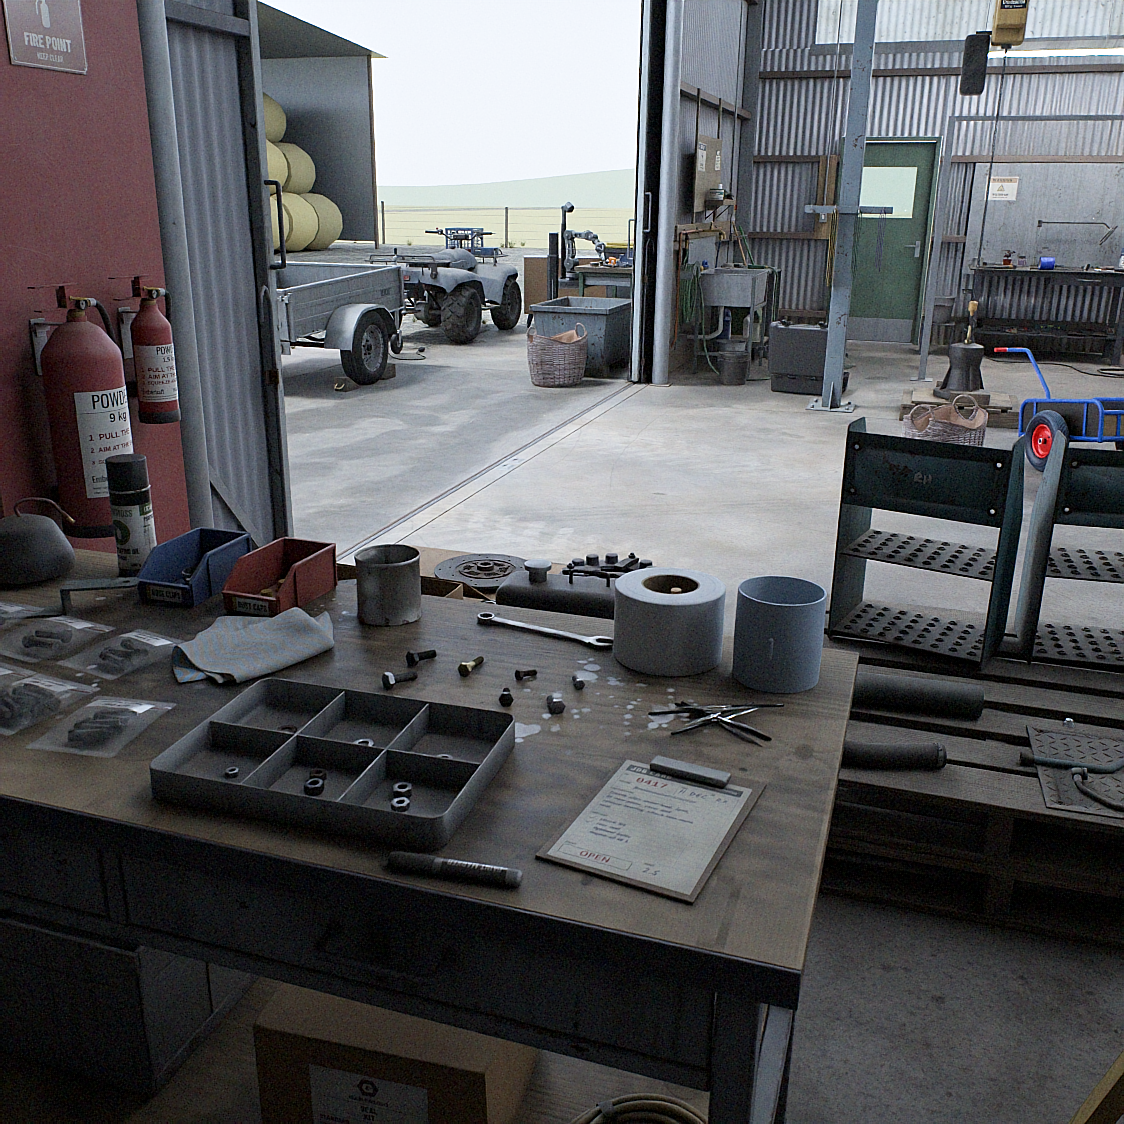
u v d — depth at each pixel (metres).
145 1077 1.477
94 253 2.692
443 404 7.988
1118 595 4.270
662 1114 1.463
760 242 11.888
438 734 1.295
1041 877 2.243
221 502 3.784
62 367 2.451
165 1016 1.495
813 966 2.181
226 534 1.824
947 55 10.795
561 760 1.246
